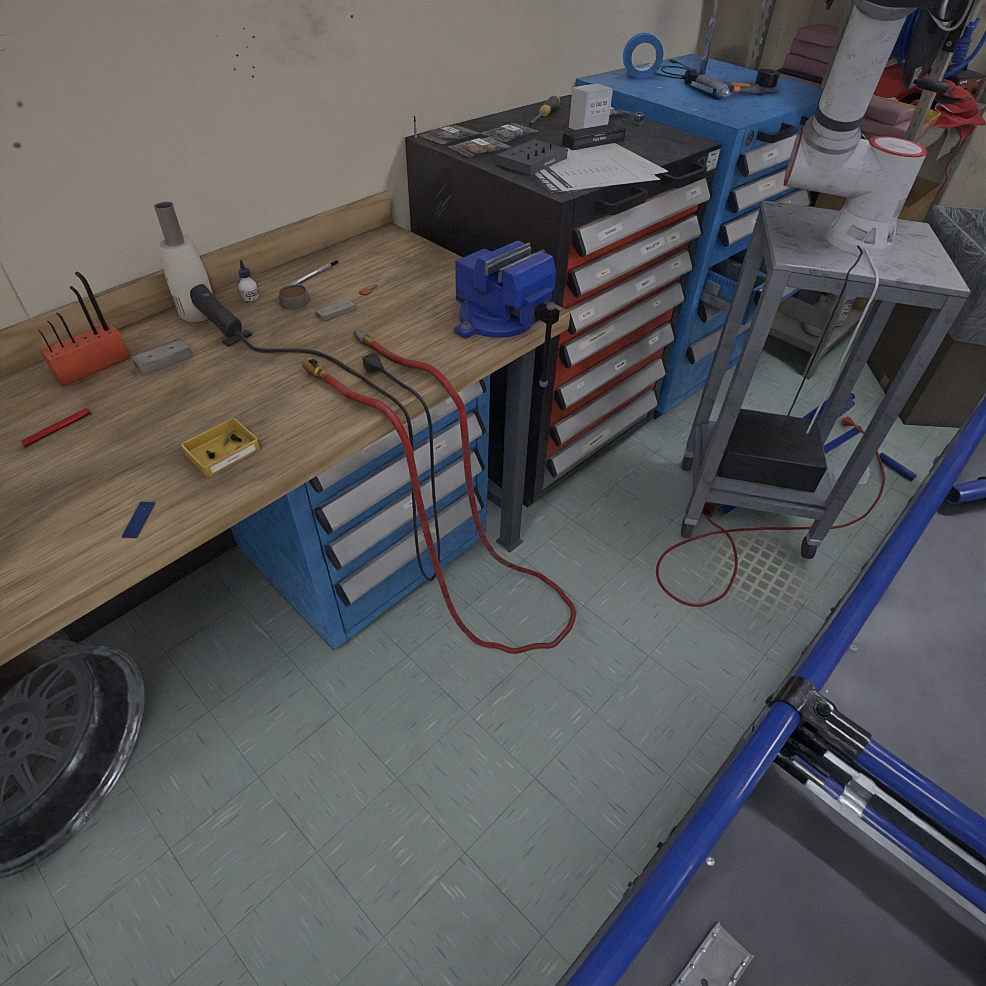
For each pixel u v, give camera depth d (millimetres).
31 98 1046
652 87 1911
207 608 1804
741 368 1566
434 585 1883
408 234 1658
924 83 1710
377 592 1683
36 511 981
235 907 1307
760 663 1737
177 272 1269
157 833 1398
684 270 1837
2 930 1252
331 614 1578
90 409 1151
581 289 1533
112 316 1307
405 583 1763
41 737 1374
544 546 1994
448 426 1521
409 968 1246
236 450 1052
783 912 558
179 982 1212
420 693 1651
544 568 1937
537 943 1283
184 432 1115
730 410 1659
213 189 1356
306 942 1270
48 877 1325
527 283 1244
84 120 1120
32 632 859
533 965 1256
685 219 1745
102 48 1080
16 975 1201
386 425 1176
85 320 1272
